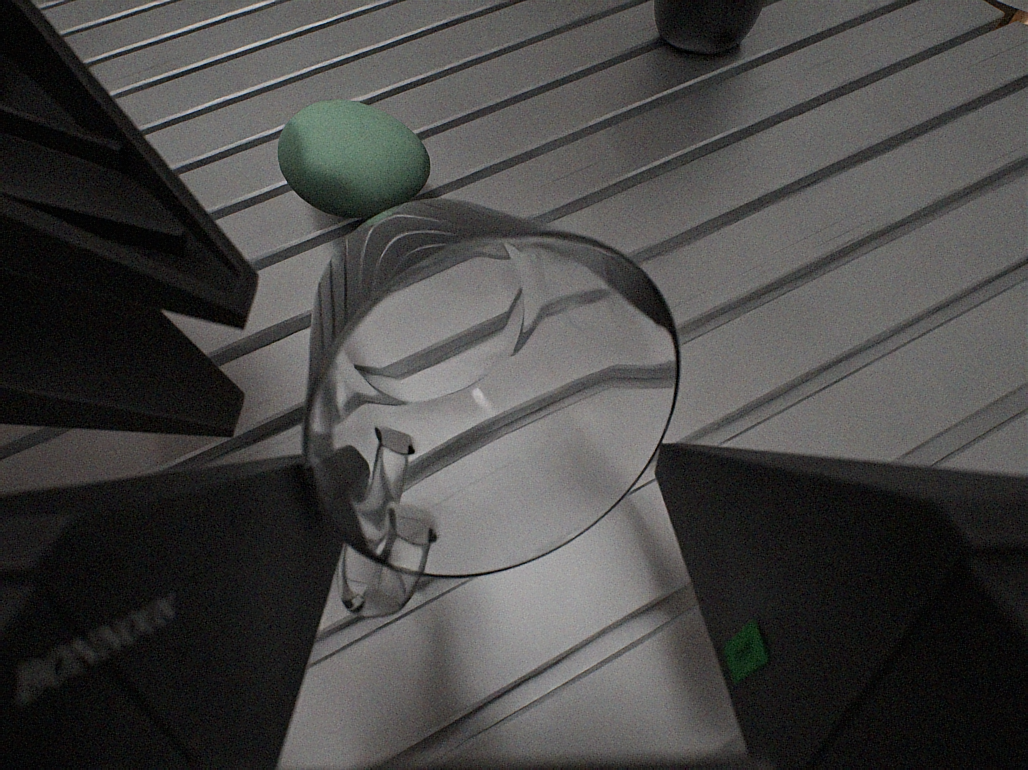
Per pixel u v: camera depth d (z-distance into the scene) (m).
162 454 0.252
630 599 0.212
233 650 0.075
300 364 0.270
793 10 0.380
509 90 0.357
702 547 0.109
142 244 0.103
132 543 0.055
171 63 0.393
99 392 0.129
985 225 0.285
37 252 0.090
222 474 0.081
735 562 0.093
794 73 0.349
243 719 0.077
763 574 0.083
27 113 0.102
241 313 0.103
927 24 0.364
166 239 0.103
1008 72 0.338
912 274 0.274
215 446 0.254
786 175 0.309
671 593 0.214
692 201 0.304
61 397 0.125
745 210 0.310
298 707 0.202
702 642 0.204
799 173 0.309
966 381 0.246
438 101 0.356
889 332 0.262
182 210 0.108
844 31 0.366
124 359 0.136
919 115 0.325
